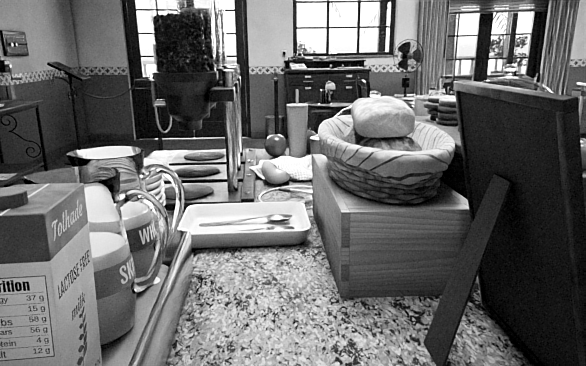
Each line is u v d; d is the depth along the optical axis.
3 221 0.386
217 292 0.738
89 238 0.482
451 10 6.895
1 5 4.826
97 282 0.526
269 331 0.637
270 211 1.039
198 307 0.697
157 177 0.917
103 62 6.711
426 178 0.679
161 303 0.560
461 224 0.699
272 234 0.885
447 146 0.703
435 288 0.721
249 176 1.303
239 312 0.682
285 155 1.653
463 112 0.616
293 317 0.668
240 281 0.771
